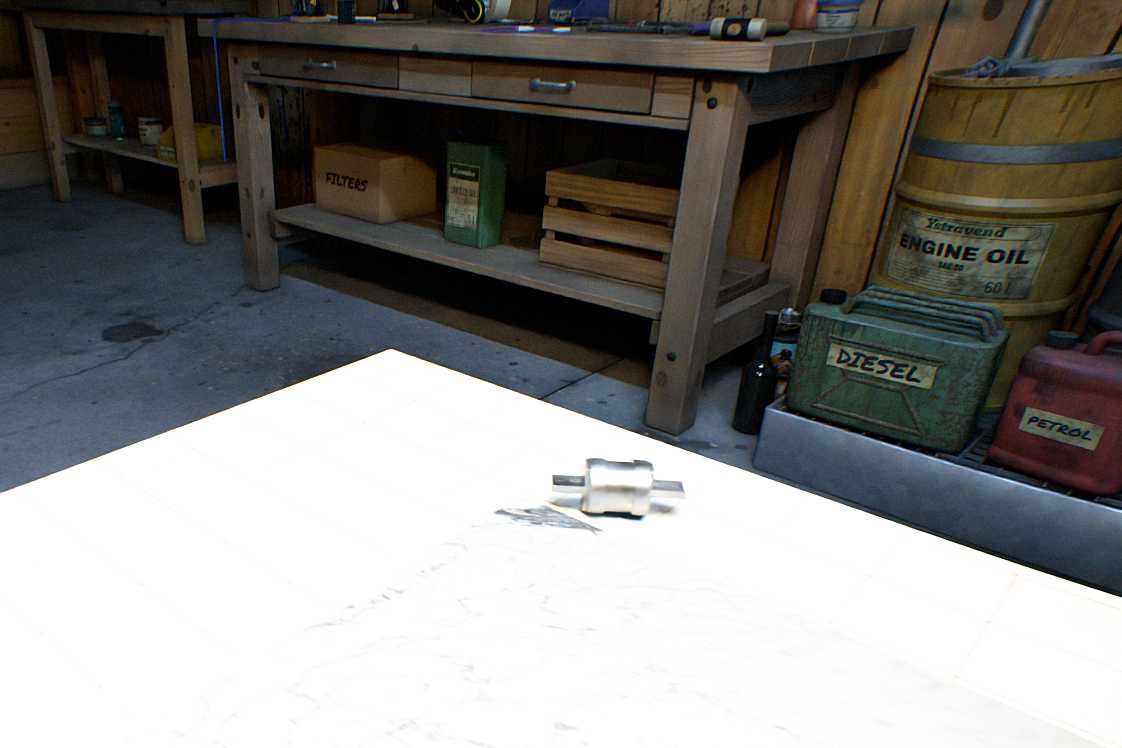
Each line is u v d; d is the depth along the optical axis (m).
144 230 3.957
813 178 2.288
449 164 2.629
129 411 2.276
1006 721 0.336
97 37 4.327
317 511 0.469
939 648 0.374
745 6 2.388
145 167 4.737
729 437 2.152
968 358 1.662
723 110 1.825
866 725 0.332
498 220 2.651
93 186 4.810
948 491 1.740
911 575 0.420
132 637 0.378
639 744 0.323
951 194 1.792
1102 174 1.711
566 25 2.409
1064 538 1.636
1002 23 2.050
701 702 0.342
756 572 0.421
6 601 0.400
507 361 2.590
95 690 0.350
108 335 2.770
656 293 2.256
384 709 0.338
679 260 1.999
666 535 0.449
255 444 0.538
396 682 0.351
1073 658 0.371
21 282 3.257
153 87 4.448
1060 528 1.634
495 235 2.665
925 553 0.436
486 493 0.486
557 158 2.943
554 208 2.395
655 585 0.409
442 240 2.730
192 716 0.335
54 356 2.611
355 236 2.802
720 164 1.865
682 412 2.129
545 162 2.980
